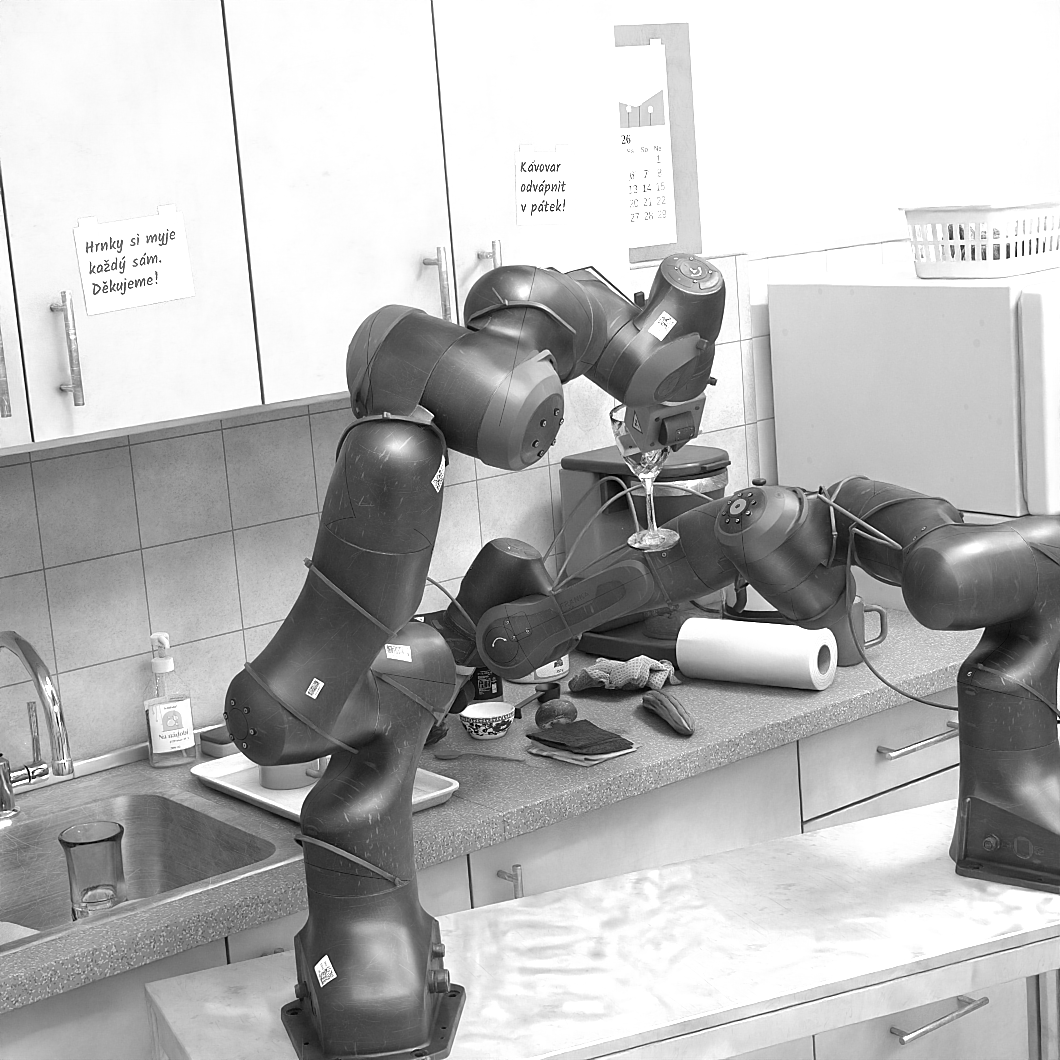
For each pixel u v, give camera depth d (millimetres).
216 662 3003
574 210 2913
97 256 2462
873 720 3063
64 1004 2269
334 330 2683
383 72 2690
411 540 1880
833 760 3016
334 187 2661
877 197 3798
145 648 2928
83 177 2441
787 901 2270
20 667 2811
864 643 3144
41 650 2827
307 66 2617
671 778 2757
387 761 2007
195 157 2531
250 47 2563
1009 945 2136
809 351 3535
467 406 1868
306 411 3056
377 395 1904
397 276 2737
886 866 2351
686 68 3467
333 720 1936
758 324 3640
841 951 2125
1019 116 4028
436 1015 2023
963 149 3934
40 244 2416
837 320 3471
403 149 2722
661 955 2150
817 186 3697
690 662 3085
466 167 2789
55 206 2423
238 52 2554
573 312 1975
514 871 2603
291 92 2607
